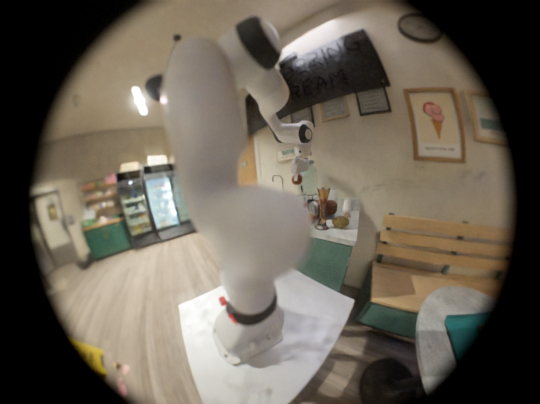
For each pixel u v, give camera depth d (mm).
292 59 721
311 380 251
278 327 194
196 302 282
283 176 1298
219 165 138
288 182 1270
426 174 403
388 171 603
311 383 232
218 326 175
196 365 97
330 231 551
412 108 332
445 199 319
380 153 611
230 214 93
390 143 539
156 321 520
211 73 70
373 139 616
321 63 588
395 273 547
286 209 87
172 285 1027
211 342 164
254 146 1611
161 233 2084
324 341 162
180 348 382
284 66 812
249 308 162
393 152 542
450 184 277
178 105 71
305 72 716
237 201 98
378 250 697
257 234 76
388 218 621
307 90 784
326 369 300
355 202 807
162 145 2322
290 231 82
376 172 669
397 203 597
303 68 707
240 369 110
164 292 888
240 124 116
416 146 401
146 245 1931
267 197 92
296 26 491
